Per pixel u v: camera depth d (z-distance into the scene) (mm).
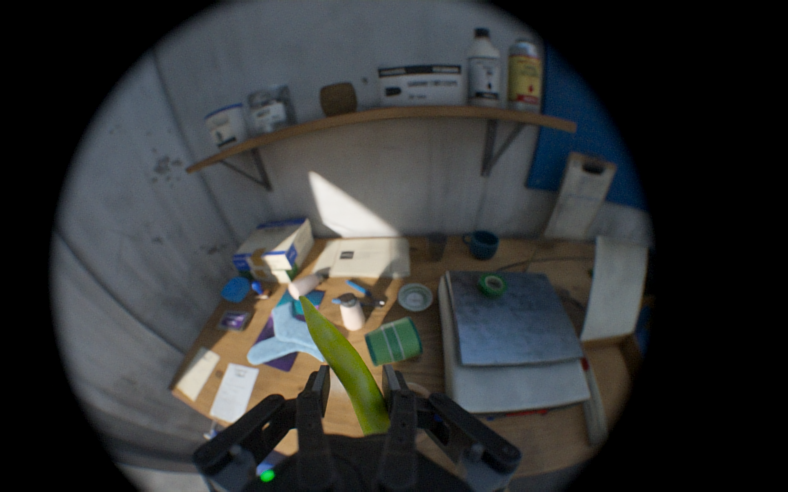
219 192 771
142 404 379
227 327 562
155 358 460
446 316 408
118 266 421
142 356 417
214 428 406
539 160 428
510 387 265
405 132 506
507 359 283
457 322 359
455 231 707
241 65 399
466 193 594
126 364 360
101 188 330
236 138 442
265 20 296
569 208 447
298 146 591
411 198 656
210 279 822
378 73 288
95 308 292
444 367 397
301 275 702
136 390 372
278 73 422
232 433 66
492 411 251
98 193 324
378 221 751
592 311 276
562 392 224
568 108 287
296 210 782
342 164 616
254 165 660
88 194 291
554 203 459
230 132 423
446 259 640
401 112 301
